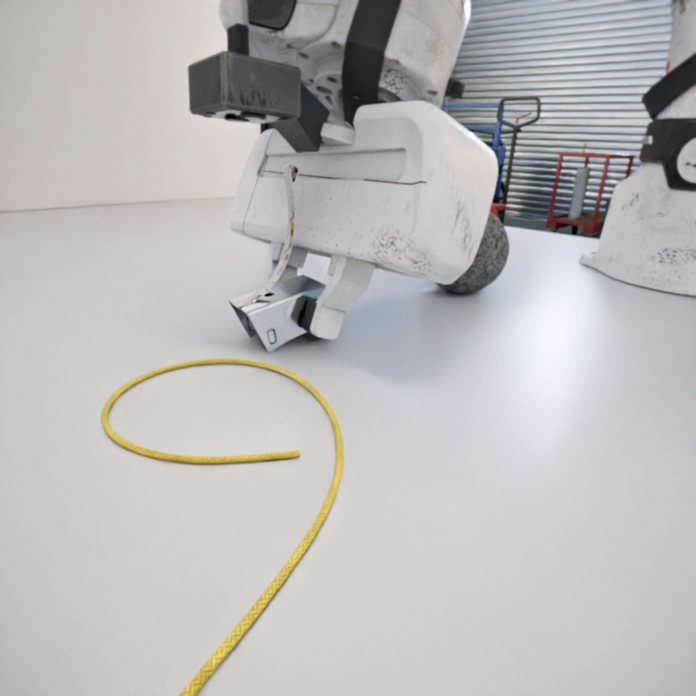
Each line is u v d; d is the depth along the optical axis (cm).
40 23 67.9
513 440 21.3
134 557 14.7
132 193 83.7
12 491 17.1
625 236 47.5
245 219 34.1
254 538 15.6
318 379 25.9
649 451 20.9
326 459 19.5
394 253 23.0
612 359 29.8
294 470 18.8
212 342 29.9
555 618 13.3
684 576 14.8
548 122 593.8
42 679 11.4
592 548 15.7
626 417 23.5
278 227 30.8
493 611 13.5
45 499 16.8
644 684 11.8
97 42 73.6
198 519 16.2
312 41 26.3
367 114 24.4
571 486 18.5
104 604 13.2
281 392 24.4
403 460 19.6
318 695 11.3
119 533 15.5
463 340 31.8
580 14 545.1
